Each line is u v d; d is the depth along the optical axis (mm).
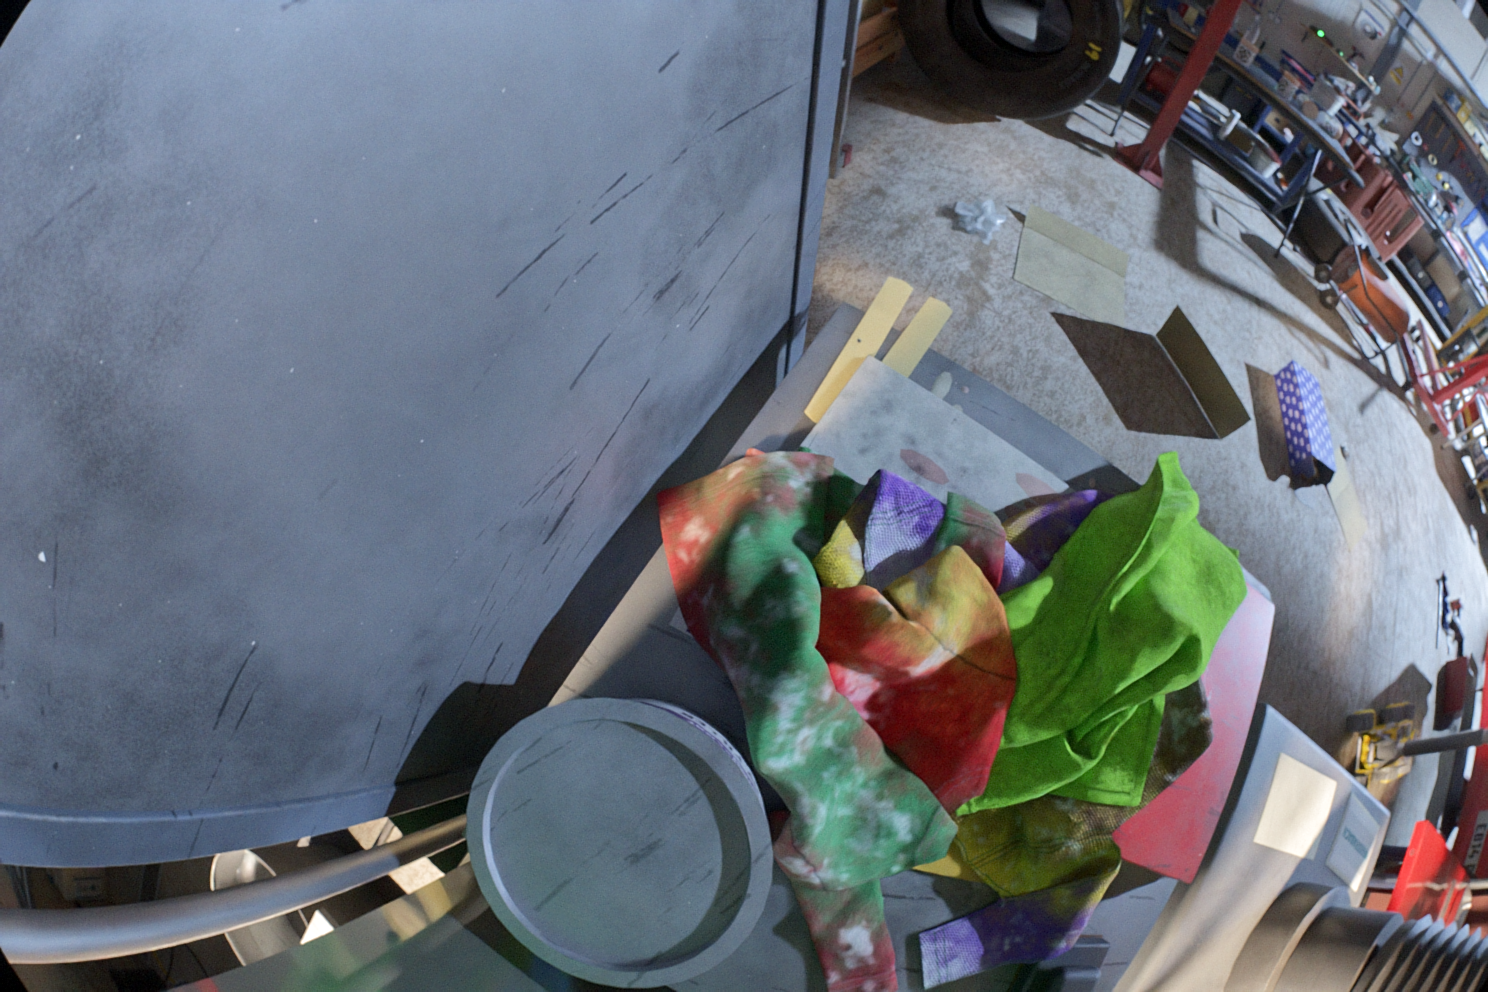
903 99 1957
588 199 160
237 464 91
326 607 143
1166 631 251
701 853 210
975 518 326
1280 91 1127
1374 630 1080
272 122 57
